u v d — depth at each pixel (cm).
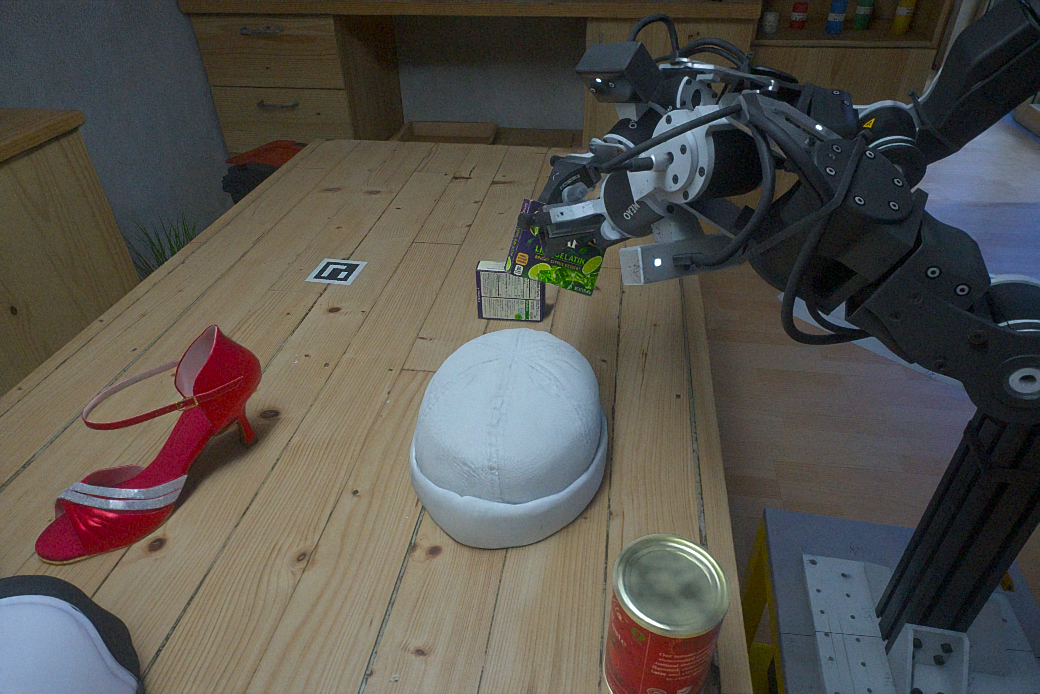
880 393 188.9
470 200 118.6
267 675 49.0
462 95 283.5
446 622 52.2
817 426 178.3
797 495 158.9
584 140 226.4
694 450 67.2
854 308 42.0
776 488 160.8
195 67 229.7
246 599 54.2
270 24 219.4
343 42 224.6
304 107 234.1
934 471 164.6
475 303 90.5
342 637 51.4
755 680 108.2
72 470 66.2
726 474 164.7
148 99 208.1
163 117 215.4
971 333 36.7
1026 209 286.1
